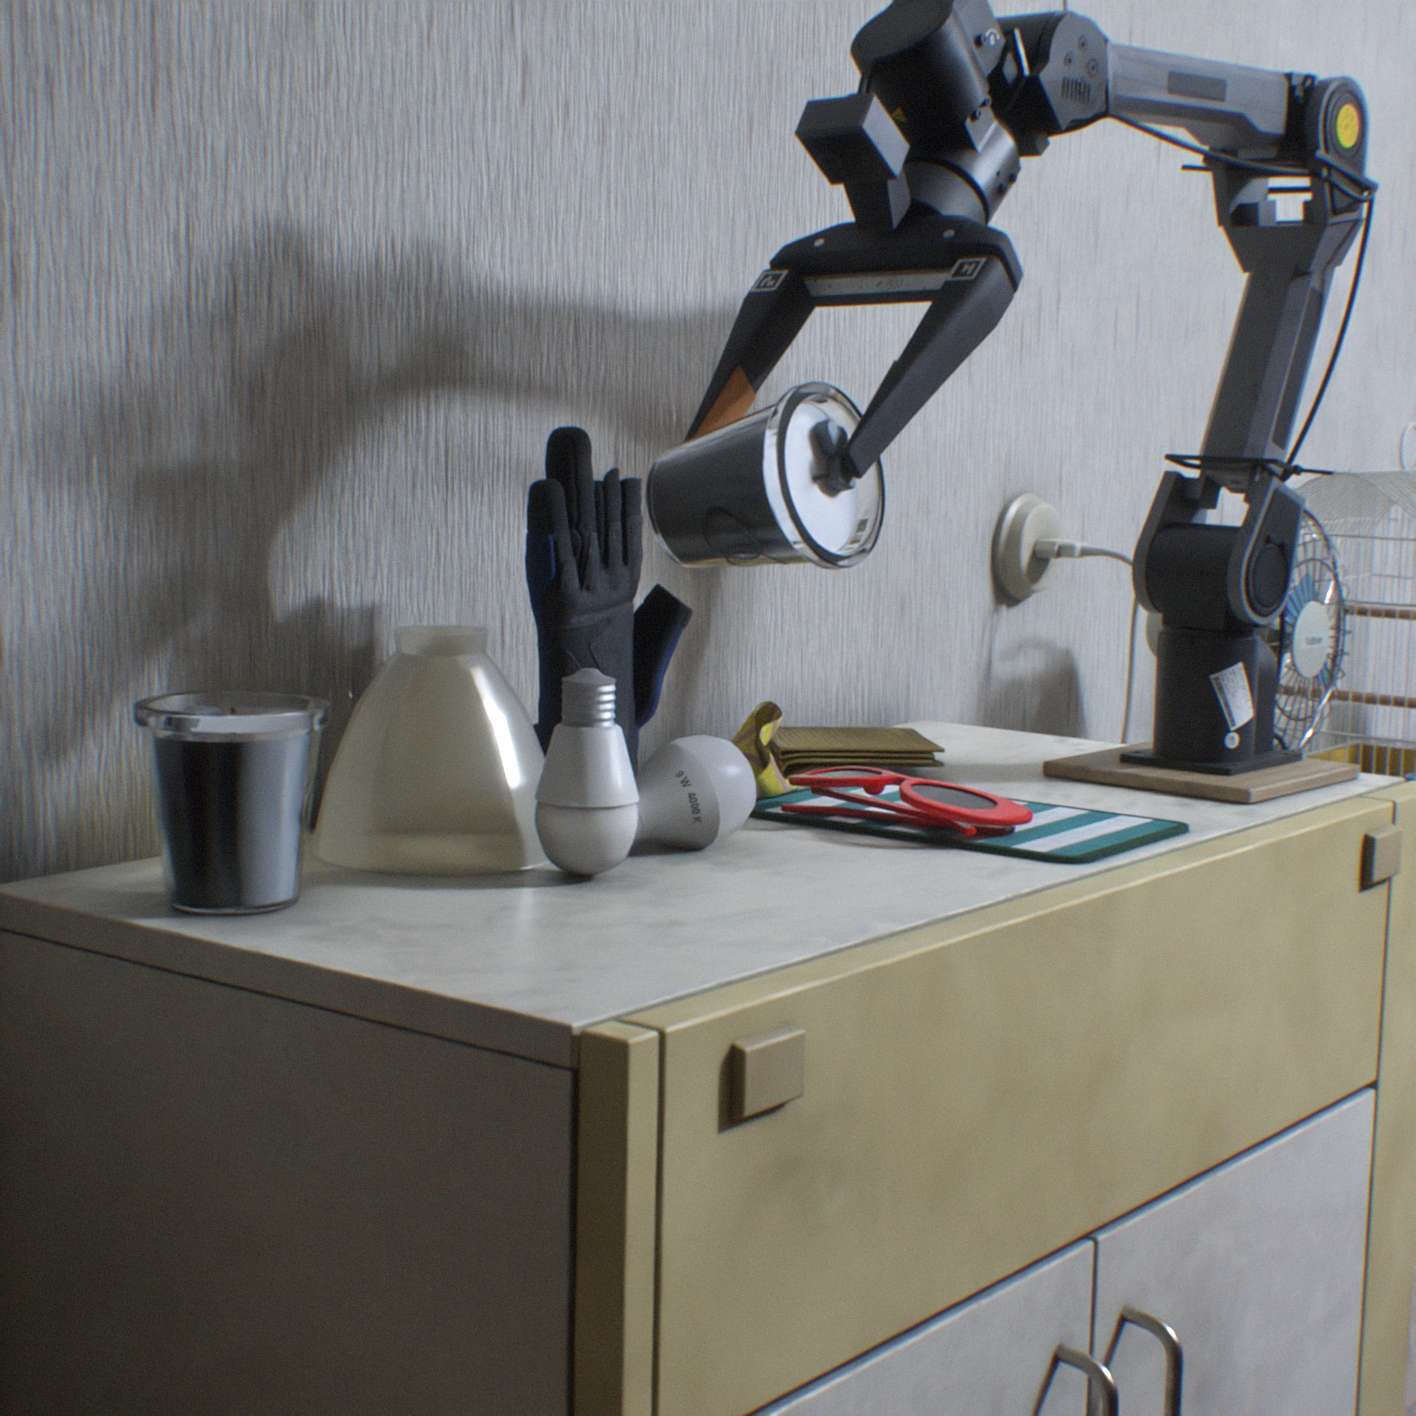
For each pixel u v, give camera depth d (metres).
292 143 1.316
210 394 1.289
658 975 1.039
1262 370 1.572
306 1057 1.052
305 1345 1.070
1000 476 1.929
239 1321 1.095
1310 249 1.571
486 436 1.459
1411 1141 1.612
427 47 1.388
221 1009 1.082
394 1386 1.038
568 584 1.313
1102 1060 1.253
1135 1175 1.296
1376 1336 1.598
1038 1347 1.229
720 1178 0.998
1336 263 1.597
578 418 1.523
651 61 1.543
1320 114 1.535
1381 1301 1.599
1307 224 1.577
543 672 1.334
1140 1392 1.327
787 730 1.616
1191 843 1.373
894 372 1.215
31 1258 1.184
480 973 1.035
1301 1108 1.462
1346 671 2.504
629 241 1.544
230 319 1.294
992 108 1.338
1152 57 1.432
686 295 1.595
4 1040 1.181
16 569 1.203
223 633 1.312
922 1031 1.110
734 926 1.134
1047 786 1.547
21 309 1.190
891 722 1.840
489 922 1.131
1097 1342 1.281
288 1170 1.066
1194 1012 1.333
